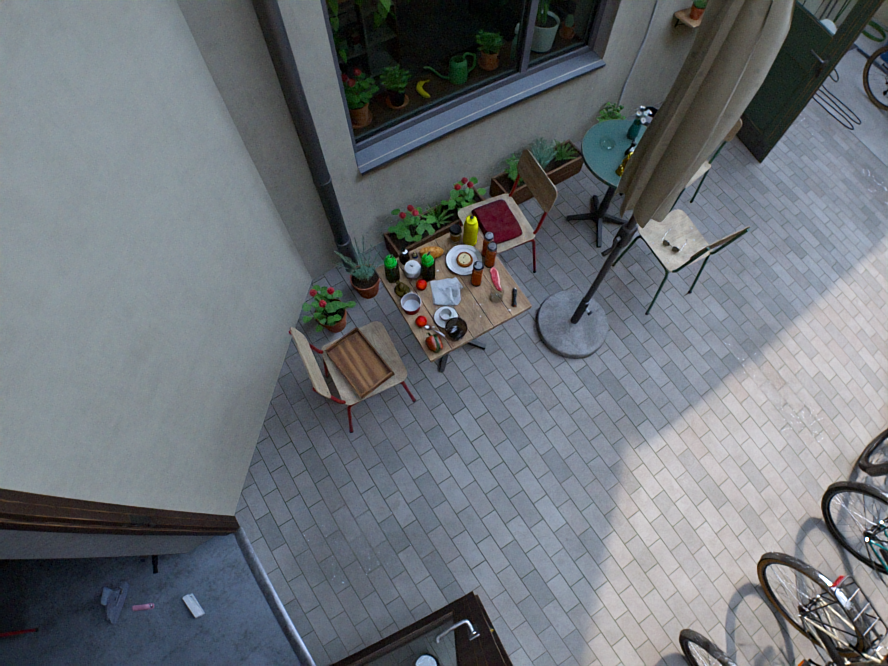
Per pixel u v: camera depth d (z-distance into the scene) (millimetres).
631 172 1884
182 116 1622
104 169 1326
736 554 2664
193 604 2461
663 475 2838
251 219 2302
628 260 3394
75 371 1373
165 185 1627
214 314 2145
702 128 1418
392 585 2592
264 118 2032
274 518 2709
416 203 3265
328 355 2572
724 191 3665
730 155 3817
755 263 3418
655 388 3043
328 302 2908
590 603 2569
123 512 1662
